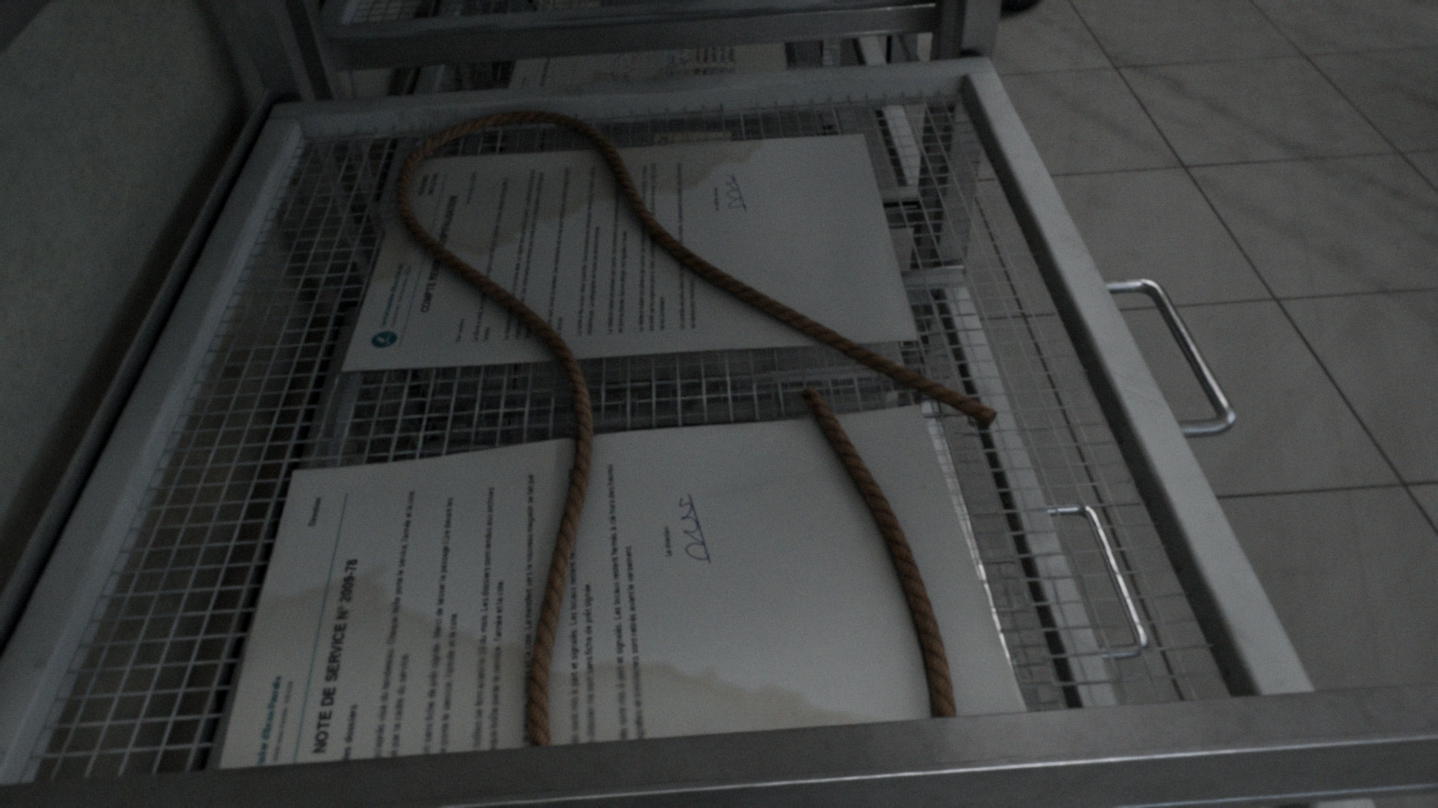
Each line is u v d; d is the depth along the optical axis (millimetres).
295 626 448
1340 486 1101
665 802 194
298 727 414
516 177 699
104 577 474
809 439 517
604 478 501
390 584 463
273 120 745
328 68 828
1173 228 1434
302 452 769
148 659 601
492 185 693
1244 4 1906
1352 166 1522
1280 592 1012
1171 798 203
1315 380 1214
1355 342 1257
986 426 759
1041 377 1237
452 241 650
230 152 754
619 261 628
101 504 491
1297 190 1486
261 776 217
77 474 500
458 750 407
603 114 759
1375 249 1383
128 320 605
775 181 682
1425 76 1696
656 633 441
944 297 864
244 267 642
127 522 495
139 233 623
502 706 420
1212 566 439
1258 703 219
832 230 641
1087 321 553
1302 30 1827
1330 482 1106
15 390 501
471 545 478
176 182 672
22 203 516
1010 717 219
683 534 477
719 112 763
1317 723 215
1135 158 1562
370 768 217
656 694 420
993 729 217
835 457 507
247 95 790
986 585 881
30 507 506
